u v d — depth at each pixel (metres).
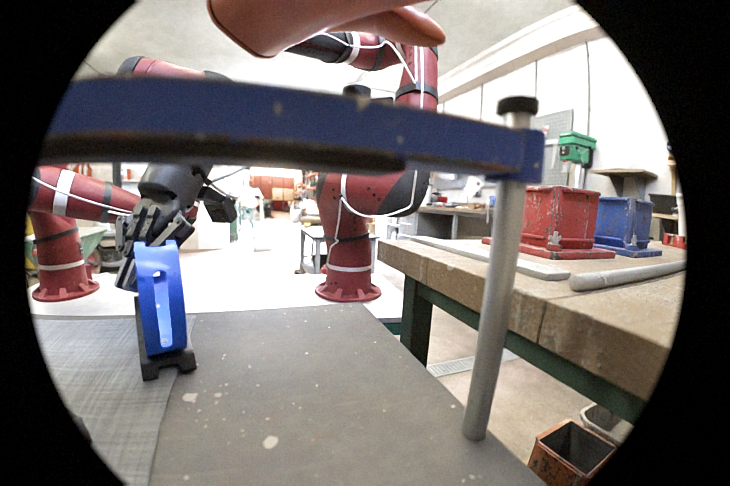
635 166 2.043
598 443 0.611
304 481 0.162
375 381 0.271
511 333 0.293
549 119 2.771
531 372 1.561
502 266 0.177
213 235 4.875
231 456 0.175
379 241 0.538
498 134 0.143
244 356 0.301
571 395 1.331
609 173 2.076
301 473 0.168
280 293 0.847
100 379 0.229
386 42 0.625
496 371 0.189
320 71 4.198
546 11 2.289
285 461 0.176
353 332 0.373
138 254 0.230
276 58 3.779
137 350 0.287
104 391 0.214
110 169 4.172
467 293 0.311
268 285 0.918
